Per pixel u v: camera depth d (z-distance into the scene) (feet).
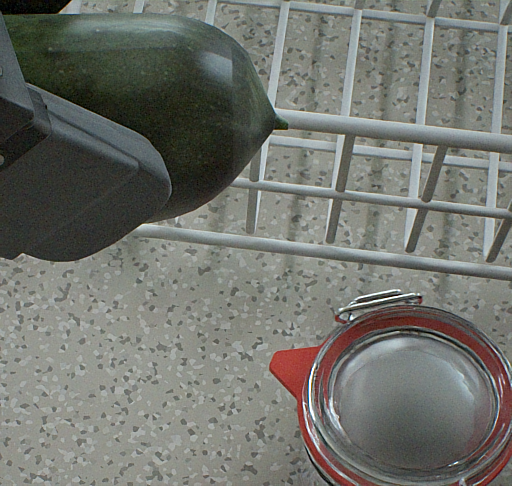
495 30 2.060
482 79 2.103
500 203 2.010
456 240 1.984
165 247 1.977
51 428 1.859
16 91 0.899
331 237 1.850
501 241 1.798
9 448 1.847
